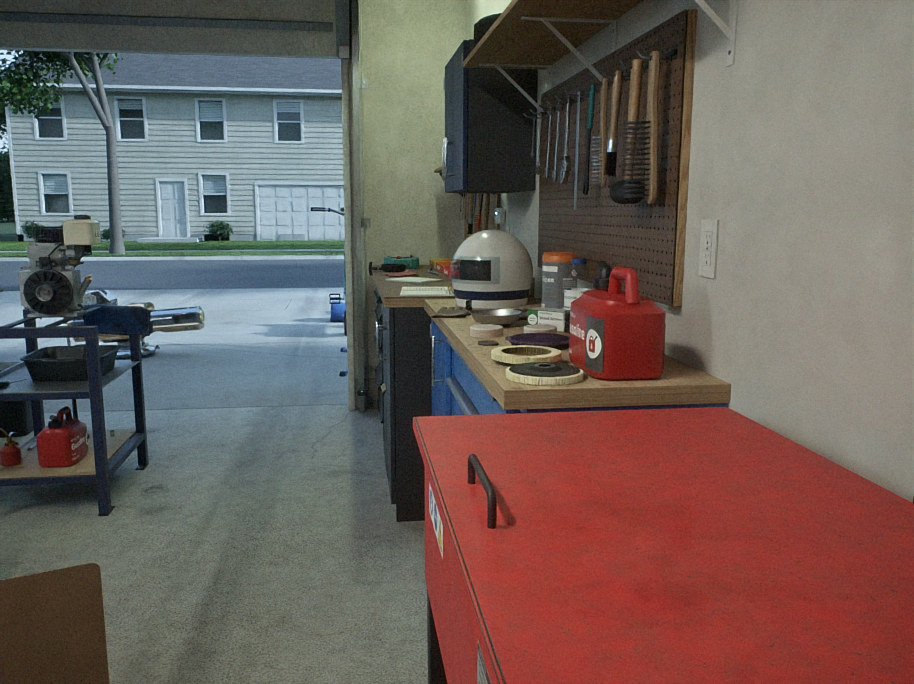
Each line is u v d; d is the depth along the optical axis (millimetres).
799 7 1249
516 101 2938
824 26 1185
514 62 2683
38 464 3266
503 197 3623
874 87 1077
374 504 3325
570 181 2452
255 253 21820
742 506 902
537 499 923
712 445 1137
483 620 652
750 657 597
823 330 1204
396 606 2470
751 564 754
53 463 3215
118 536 2993
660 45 1736
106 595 2535
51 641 1235
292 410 4882
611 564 753
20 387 3160
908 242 1018
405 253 4781
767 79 1348
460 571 754
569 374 1493
